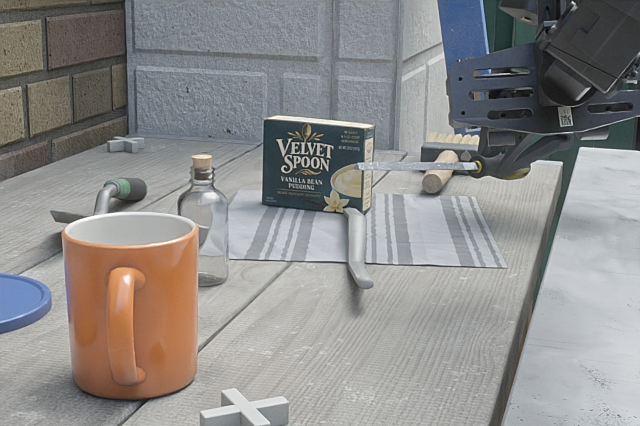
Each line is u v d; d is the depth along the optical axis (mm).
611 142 2818
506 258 906
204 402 611
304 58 1419
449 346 703
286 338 713
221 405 595
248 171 1240
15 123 1228
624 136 2805
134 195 1054
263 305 778
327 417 594
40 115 1281
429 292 813
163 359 607
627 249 882
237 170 1245
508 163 985
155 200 1099
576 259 851
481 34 1401
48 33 1285
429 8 1561
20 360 668
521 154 992
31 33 1247
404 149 1464
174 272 599
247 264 877
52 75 1310
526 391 594
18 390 623
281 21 1413
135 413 596
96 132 1428
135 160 1293
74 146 1372
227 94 1461
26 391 622
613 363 637
